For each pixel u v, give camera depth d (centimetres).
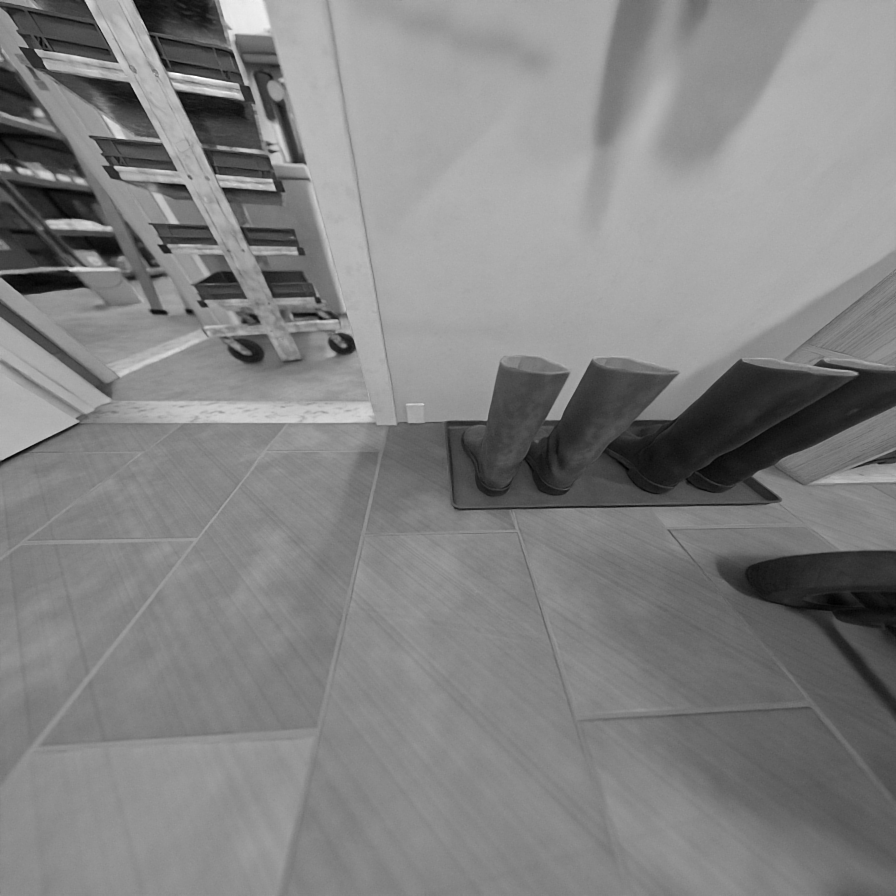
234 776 27.8
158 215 121.0
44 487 58.2
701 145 37.6
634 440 64.7
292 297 104.3
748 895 23.3
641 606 41.9
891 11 29.8
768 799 27.4
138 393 93.1
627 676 35.1
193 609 40.0
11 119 213.1
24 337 69.9
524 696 33.2
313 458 68.1
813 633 39.5
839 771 29.0
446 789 27.4
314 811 26.2
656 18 29.7
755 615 41.3
